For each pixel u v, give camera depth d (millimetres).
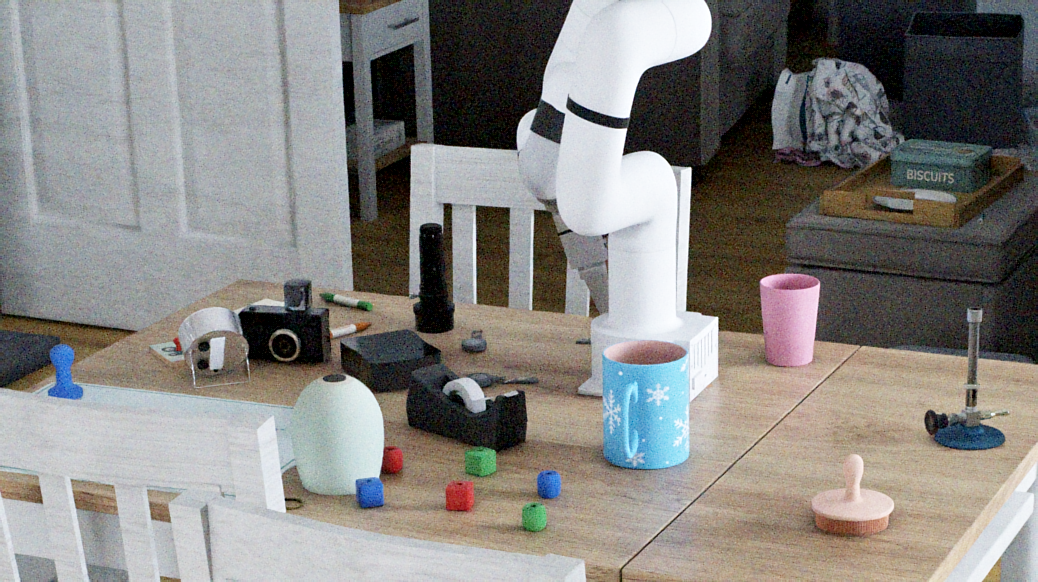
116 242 5902
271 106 5609
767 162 7431
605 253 3228
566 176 2990
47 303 6045
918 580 2605
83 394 3177
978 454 2944
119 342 3380
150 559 2670
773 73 8005
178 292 5879
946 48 7378
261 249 5745
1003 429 3021
